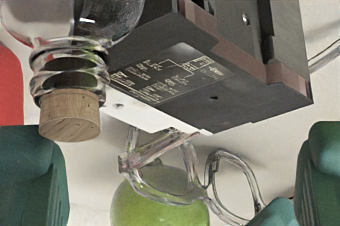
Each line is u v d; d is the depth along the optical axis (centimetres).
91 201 57.2
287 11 30.5
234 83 27.9
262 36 29.1
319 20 35.1
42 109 18.9
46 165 19.2
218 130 31.8
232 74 27.2
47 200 18.2
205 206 46.2
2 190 18.8
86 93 18.9
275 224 34.3
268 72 28.5
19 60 35.1
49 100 18.7
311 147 19.5
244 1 28.9
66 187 20.3
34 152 18.9
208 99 29.0
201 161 50.8
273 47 28.4
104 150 48.1
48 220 17.9
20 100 33.9
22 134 19.3
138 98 28.6
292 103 29.8
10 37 34.9
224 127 31.5
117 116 29.9
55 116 18.4
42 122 18.7
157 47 25.1
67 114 18.4
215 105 29.5
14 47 35.7
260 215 35.1
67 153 48.2
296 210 20.6
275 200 35.0
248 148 49.2
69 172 51.3
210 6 25.4
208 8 25.2
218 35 26.4
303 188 19.9
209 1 25.4
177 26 24.0
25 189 18.6
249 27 28.5
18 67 34.5
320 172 19.1
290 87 28.6
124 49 25.1
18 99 33.8
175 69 26.6
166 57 25.8
